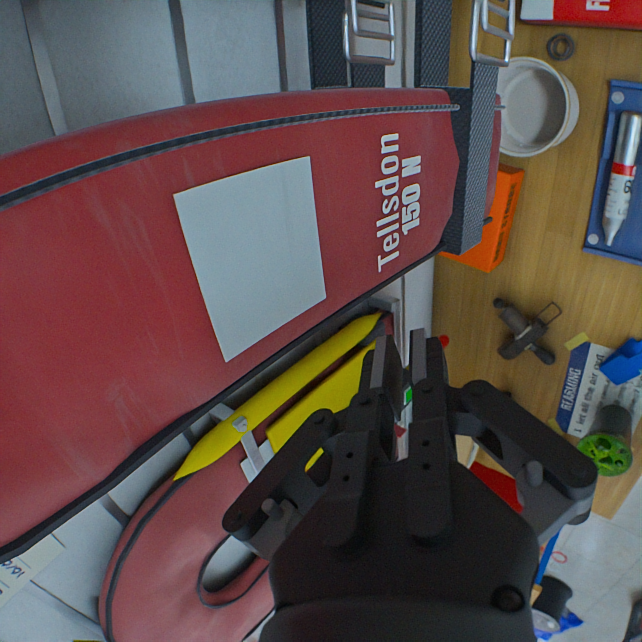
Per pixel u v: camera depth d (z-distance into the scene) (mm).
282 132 139
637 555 2198
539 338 676
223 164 123
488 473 1061
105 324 107
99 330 106
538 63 360
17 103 136
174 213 114
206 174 119
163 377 143
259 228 145
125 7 156
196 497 352
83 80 162
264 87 276
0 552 98
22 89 135
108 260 100
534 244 577
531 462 117
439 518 103
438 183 260
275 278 163
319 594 105
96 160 87
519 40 401
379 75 277
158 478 343
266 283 160
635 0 291
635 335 581
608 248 518
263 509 128
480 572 100
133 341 119
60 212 83
